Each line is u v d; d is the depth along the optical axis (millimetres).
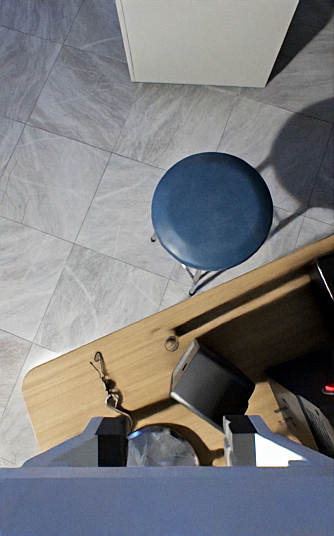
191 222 712
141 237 1203
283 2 922
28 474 63
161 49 1133
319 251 409
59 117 1309
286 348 392
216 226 706
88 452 93
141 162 1254
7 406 1131
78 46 1360
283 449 85
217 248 699
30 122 1314
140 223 1212
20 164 1285
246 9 954
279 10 947
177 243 714
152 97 1297
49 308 1179
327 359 345
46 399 400
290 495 55
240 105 1267
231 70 1197
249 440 96
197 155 754
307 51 1287
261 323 398
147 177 1241
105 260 1196
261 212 710
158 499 55
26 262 1215
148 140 1266
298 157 1216
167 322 406
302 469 63
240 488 57
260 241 711
